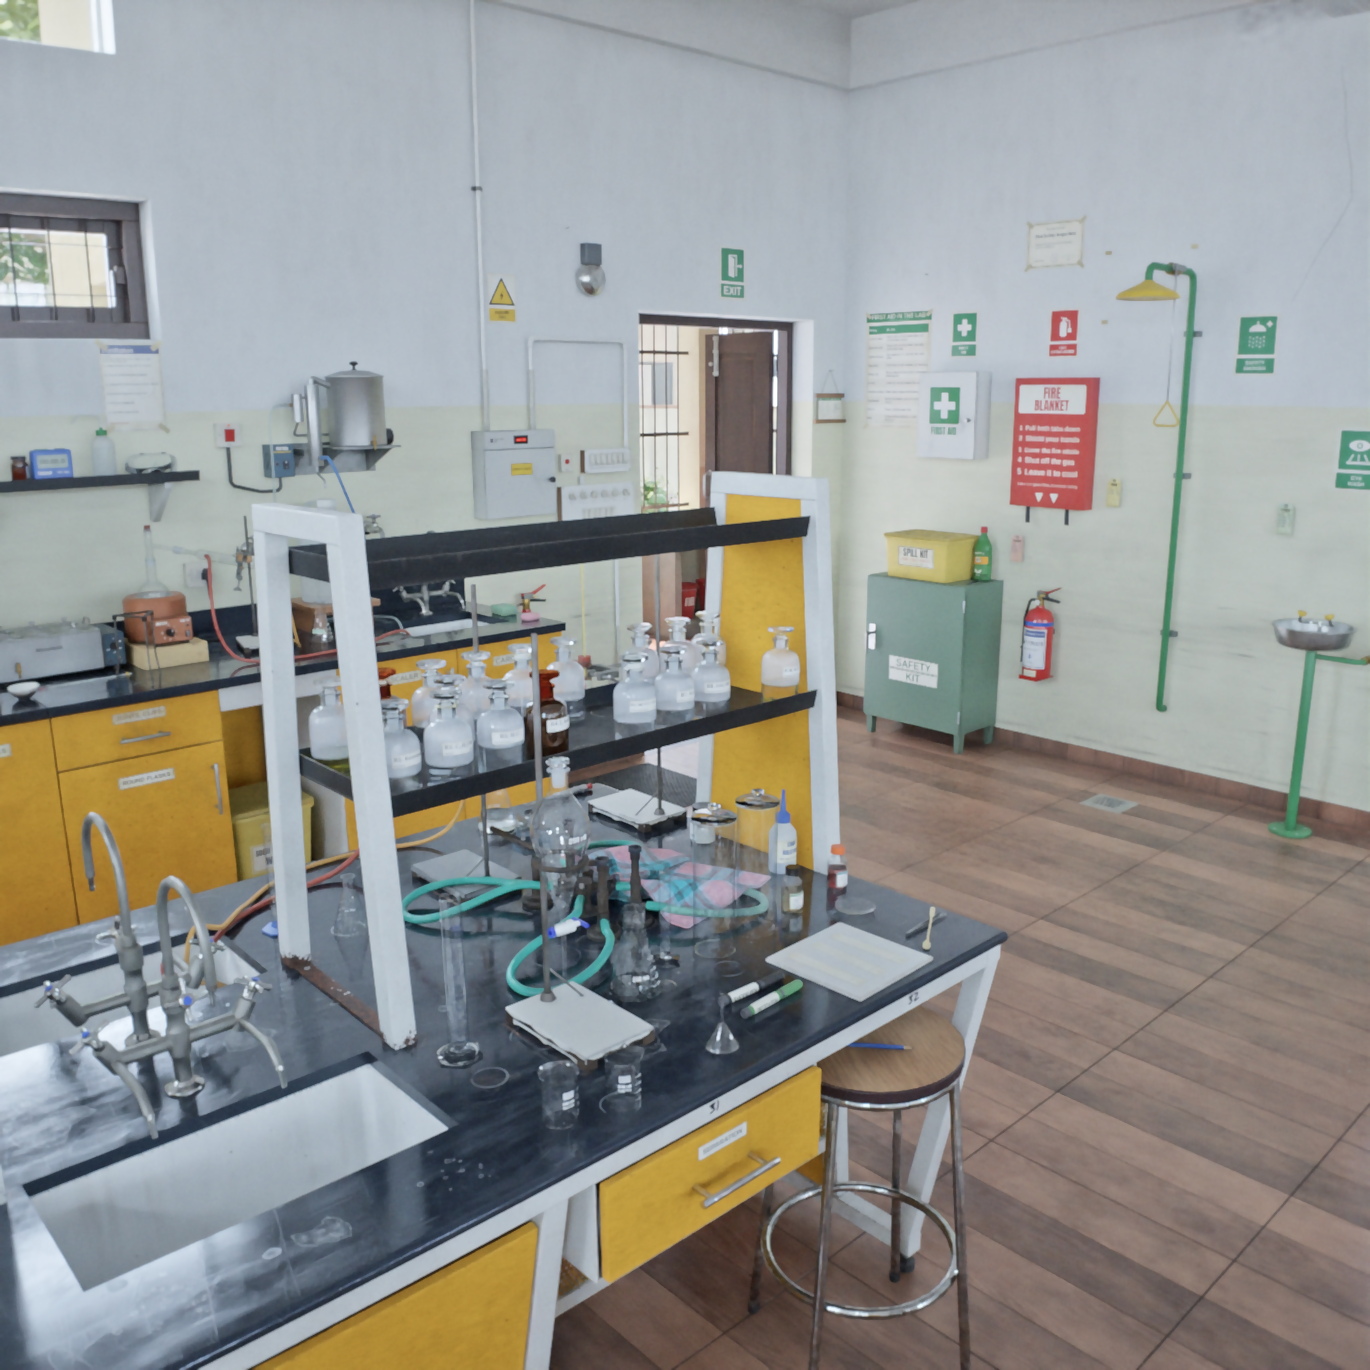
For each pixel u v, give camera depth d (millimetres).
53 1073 1676
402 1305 1377
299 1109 1680
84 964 2018
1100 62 5123
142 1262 1548
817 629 2299
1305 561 4857
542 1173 1467
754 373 6523
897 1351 2208
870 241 6187
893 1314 1987
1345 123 4455
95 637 3744
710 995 1909
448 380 4848
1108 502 5442
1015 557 5852
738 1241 2515
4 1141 1515
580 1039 1733
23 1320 1210
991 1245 2490
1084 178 5275
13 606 3886
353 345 4543
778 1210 2247
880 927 2149
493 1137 1540
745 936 2118
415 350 4724
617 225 5282
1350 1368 2129
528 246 4991
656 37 5177
